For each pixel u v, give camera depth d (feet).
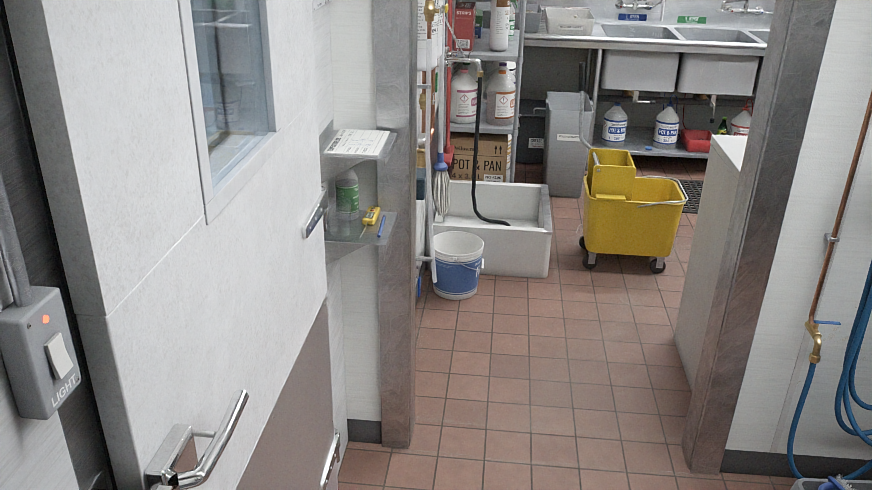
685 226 13.921
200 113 3.334
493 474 8.003
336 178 7.028
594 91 15.720
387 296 7.467
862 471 7.350
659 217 11.643
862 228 6.667
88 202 2.485
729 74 15.287
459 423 8.754
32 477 2.533
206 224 3.511
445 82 12.984
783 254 6.864
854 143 6.335
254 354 4.362
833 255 6.807
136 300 2.868
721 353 7.342
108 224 2.624
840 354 7.268
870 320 7.068
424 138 8.959
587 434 8.608
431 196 12.522
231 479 4.085
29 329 2.296
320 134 6.274
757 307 7.072
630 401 9.171
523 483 7.888
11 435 2.406
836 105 6.210
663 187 12.499
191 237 3.354
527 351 10.123
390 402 8.065
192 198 3.339
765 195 6.570
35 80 2.275
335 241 6.427
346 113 6.718
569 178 14.901
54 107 2.309
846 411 7.055
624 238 11.895
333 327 7.307
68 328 2.513
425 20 7.015
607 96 17.158
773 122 6.275
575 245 13.112
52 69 2.253
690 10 16.621
